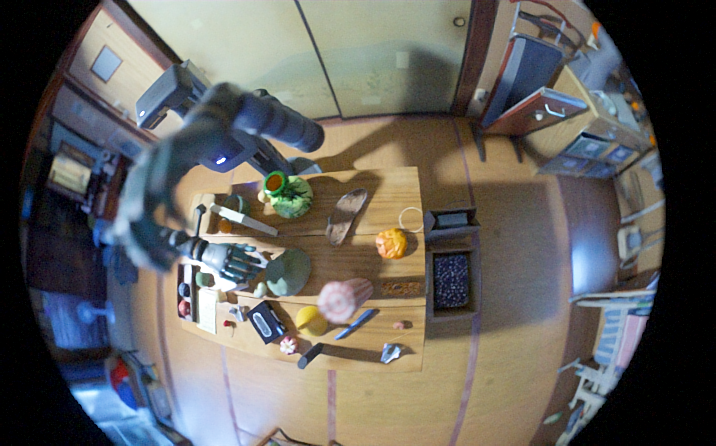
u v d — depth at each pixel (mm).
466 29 683
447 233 999
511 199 1147
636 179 492
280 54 977
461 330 1028
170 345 1403
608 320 508
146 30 496
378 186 627
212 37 758
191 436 1062
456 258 1000
